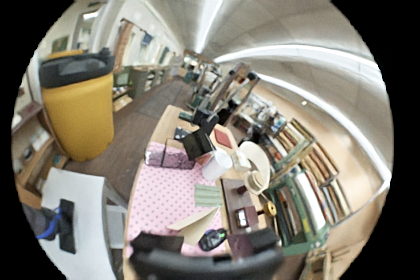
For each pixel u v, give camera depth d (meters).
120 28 0.433
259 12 0.444
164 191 0.309
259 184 0.349
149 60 2.051
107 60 0.396
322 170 1.620
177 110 0.783
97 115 0.623
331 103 0.899
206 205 0.337
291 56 1.045
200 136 0.344
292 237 0.931
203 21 1.378
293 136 3.096
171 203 0.290
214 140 0.723
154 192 0.288
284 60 1.393
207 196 0.374
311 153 2.191
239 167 0.572
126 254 0.097
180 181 0.371
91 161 0.730
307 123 2.626
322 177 1.567
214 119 0.486
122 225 0.439
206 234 0.232
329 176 1.359
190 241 0.139
